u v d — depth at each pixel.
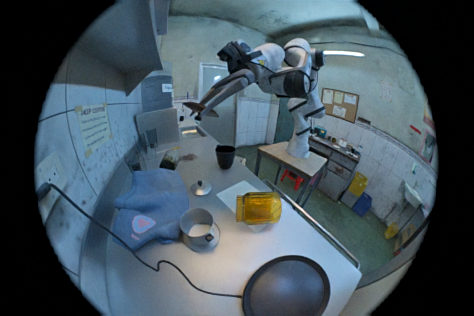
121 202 0.213
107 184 0.228
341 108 1.314
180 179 0.391
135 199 0.244
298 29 1.129
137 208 0.238
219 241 0.227
